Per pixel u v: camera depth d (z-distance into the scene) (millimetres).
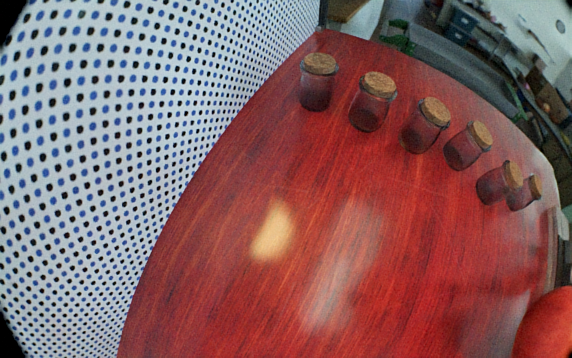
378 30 2108
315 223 233
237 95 279
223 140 281
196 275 204
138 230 181
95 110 91
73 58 51
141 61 112
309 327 183
